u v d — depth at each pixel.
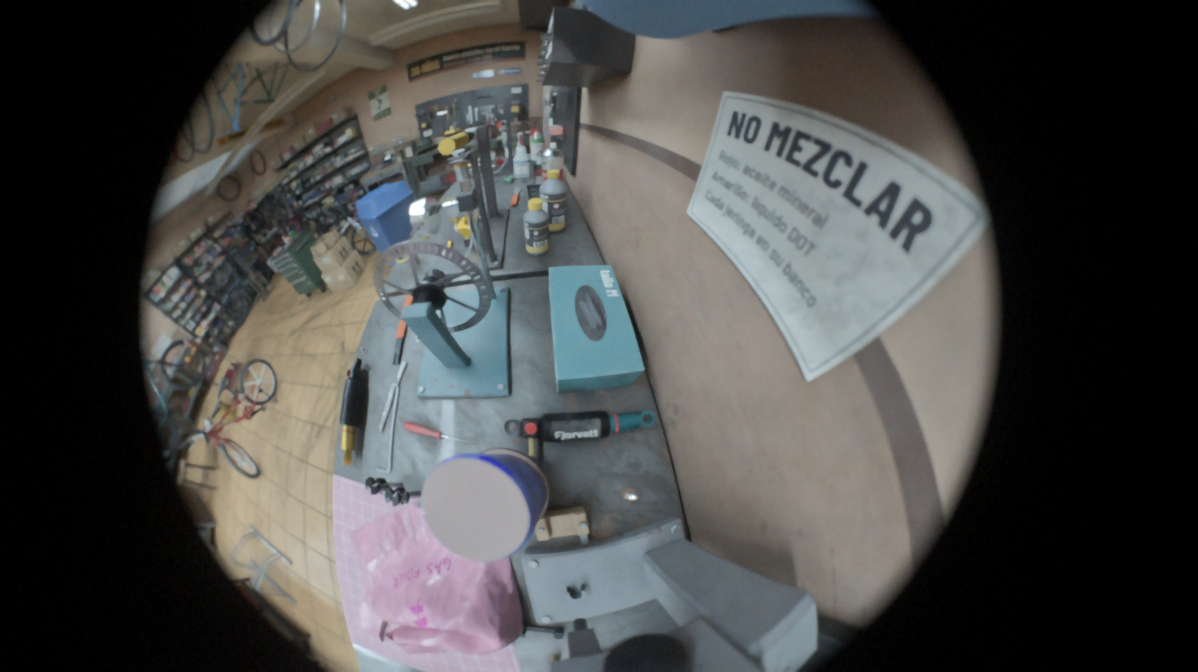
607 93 0.307
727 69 0.072
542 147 1.070
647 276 0.335
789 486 0.073
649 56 0.146
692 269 0.221
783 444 0.093
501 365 0.328
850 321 0.052
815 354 0.077
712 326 0.196
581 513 0.181
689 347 0.240
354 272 1.603
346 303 1.476
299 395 0.789
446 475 0.113
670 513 0.196
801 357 0.089
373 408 0.254
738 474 0.134
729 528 0.116
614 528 0.189
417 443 0.238
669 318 0.283
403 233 1.600
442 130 2.318
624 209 0.378
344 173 2.038
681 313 0.253
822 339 0.072
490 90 1.996
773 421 0.109
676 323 0.267
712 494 0.162
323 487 0.472
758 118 0.075
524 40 1.383
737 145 0.107
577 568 0.134
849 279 0.050
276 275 1.826
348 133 1.427
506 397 0.306
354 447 0.192
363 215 1.240
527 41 1.406
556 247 0.540
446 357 0.285
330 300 1.484
